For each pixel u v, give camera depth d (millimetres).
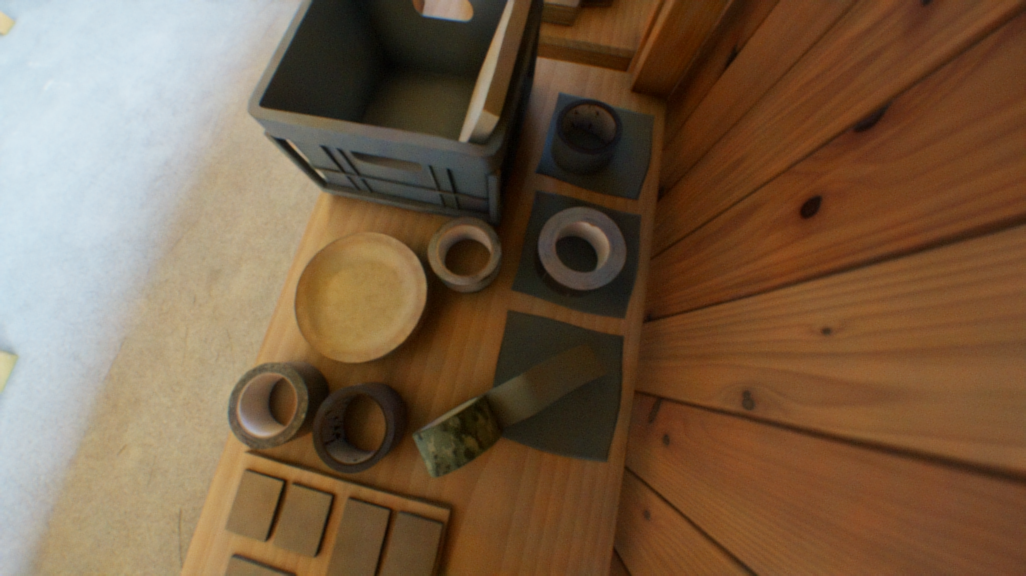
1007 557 102
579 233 447
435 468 310
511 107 310
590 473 388
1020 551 99
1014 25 125
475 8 408
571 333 427
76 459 673
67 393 707
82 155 861
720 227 330
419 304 397
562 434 398
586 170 467
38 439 684
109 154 859
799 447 195
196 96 899
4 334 742
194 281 767
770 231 259
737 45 363
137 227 804
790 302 225
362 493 375
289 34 338
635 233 458
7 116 904
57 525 642
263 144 855
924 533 127
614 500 380
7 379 715
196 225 802
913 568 128
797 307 218
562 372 386
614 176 480
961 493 119
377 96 517
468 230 429
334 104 429
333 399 363
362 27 447
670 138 516
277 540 358
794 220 236
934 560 122
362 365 421
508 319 432
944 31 154
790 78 267
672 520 303
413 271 411
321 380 405
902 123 170
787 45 278
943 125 150
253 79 909
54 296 763
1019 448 106
